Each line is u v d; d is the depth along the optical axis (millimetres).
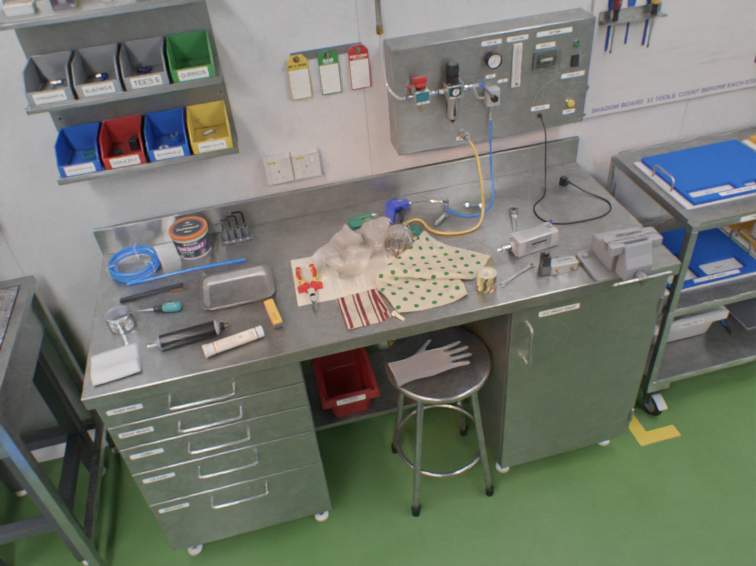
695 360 2367
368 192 2079
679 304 2113
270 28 1775
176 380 1559
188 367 1581
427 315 1661
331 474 2339
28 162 1834
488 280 1683
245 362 1580
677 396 2495
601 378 2011
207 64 1718
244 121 1917
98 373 1559
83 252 2047
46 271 2056
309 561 2091
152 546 2173
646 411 2451
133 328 1709
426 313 1668
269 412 1736
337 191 2048
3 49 1647
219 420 1708
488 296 1701
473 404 1971
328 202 2065
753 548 2015
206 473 1825
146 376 1568
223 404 1675
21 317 1830
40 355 2045
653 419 2420
